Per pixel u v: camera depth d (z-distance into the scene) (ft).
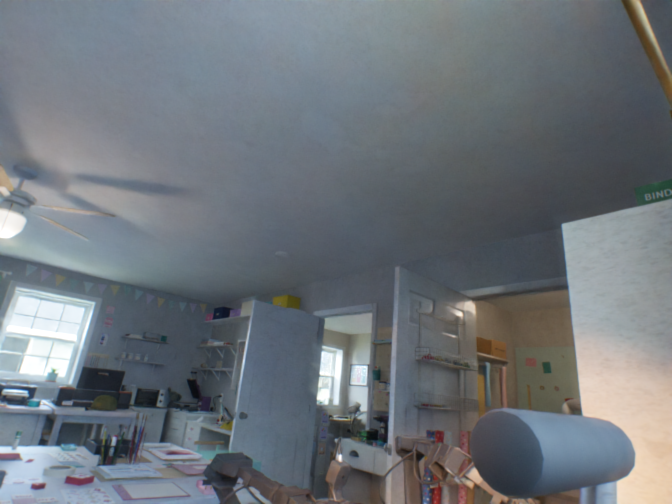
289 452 12.858
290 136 6.781
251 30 4.829
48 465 5.700
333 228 10.365
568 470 0.472
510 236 9.807
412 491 3.775
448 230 9.814
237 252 12.974
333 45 4.927
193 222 10.871
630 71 4.871
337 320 23.090
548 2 4.153
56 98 6.389
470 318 10.038
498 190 7.812
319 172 7.801
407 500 3.726
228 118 6.475
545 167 6.938
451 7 4.310
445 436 8.089
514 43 4.658
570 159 6.655
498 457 0.471
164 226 11.362
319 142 6.867
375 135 6.540
